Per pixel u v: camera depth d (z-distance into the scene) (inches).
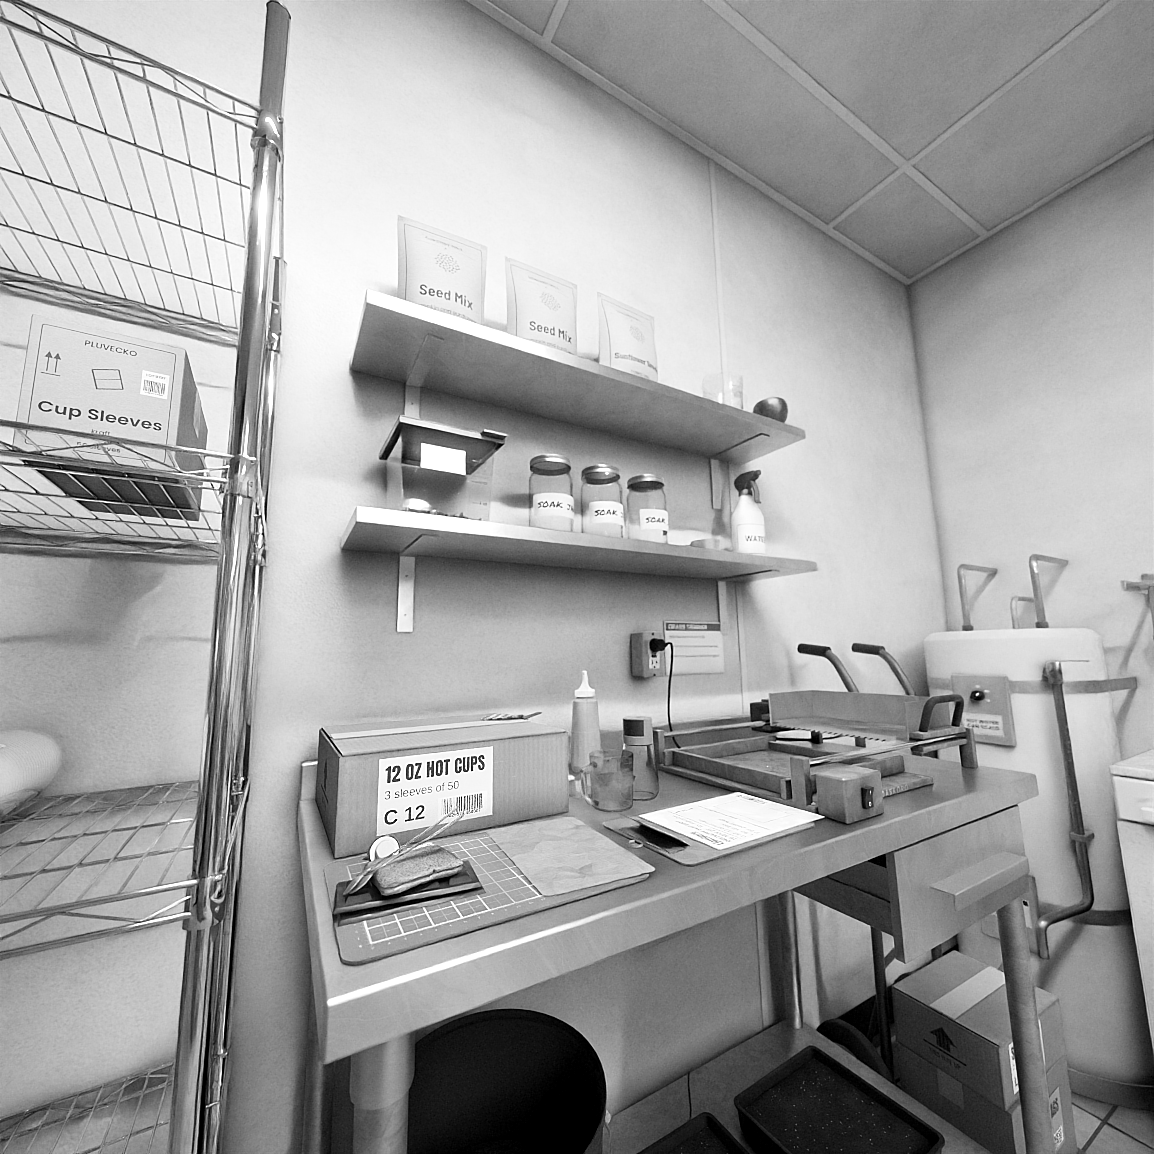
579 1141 28.43
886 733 38.80
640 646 47.55
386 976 14.71
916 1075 45.47
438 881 19.38
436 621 39.80
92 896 28.20
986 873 29.99
